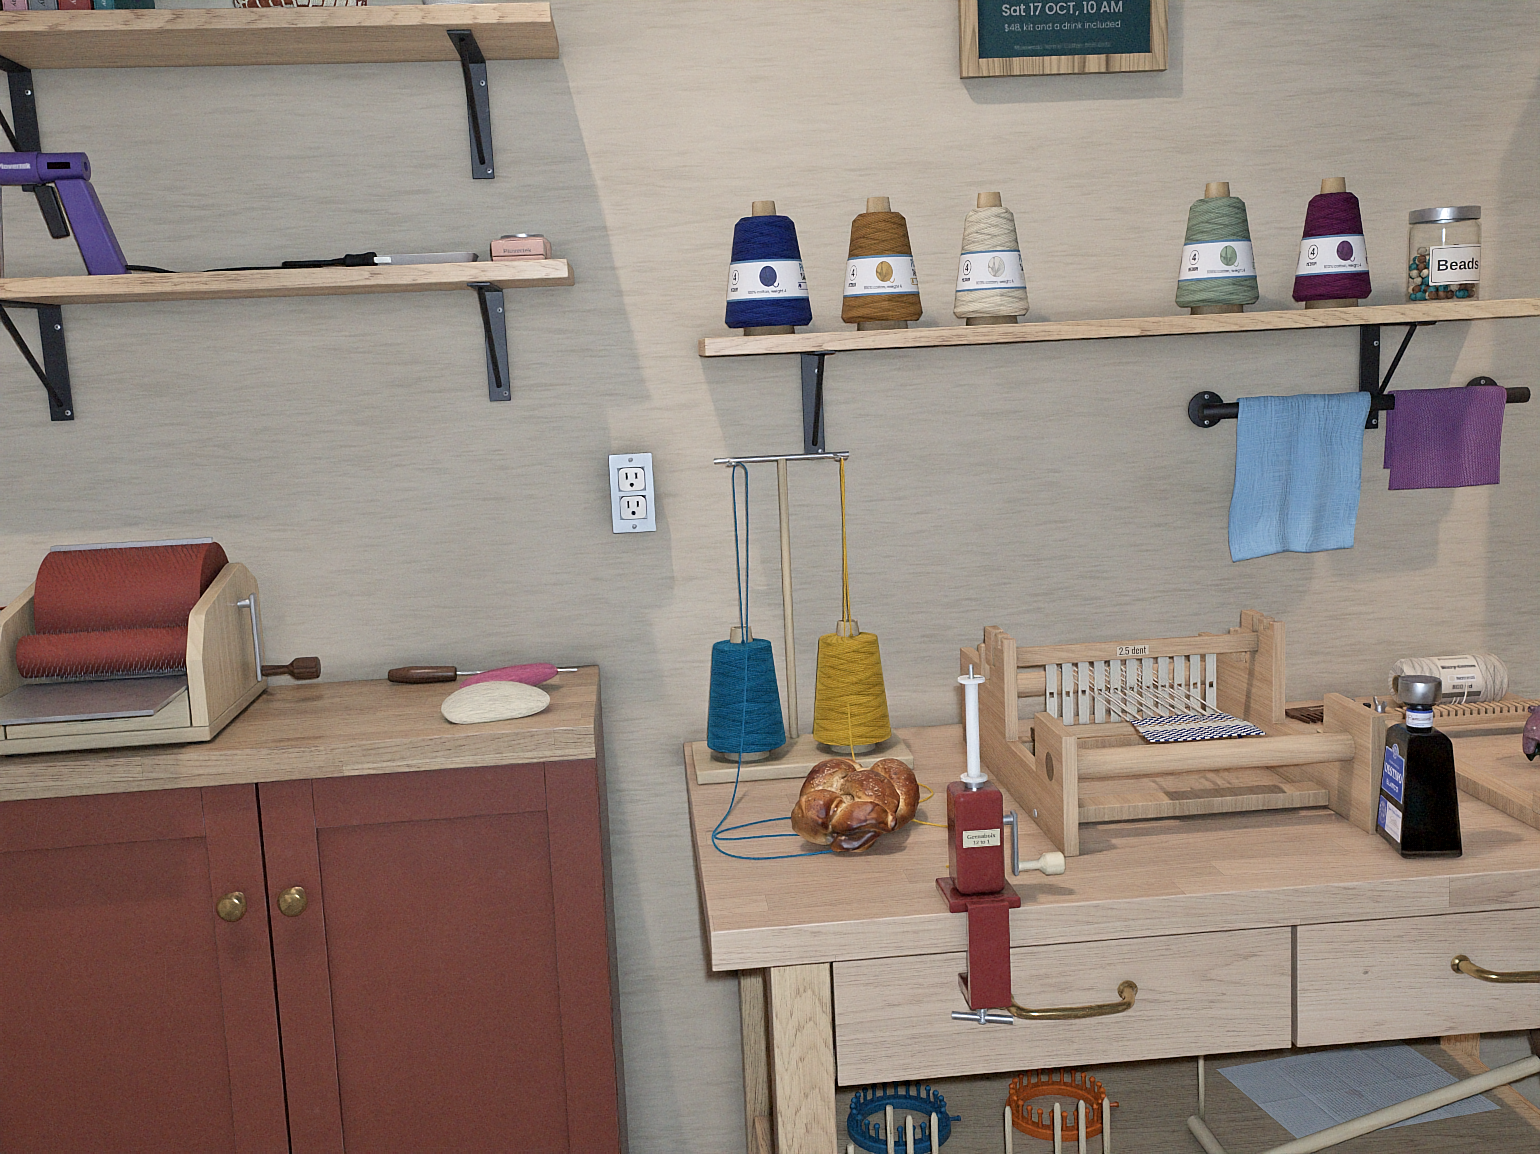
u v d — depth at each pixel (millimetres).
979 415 2075
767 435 2051
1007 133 2023
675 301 2013
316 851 1742
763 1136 2060
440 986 1788
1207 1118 2023
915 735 2079
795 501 2068
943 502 2088
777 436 2052
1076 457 2097
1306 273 1985
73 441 1965
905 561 2095
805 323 1914
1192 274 1957
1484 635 2193
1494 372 2137
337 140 1942
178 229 1940
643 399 2027
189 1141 1785
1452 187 2092
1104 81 2026
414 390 1997
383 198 1958
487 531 2033
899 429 2067
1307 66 2049
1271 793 1683
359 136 1944
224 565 1918
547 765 1753
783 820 1733
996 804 1427
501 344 1992
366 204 1957
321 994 1767
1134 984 1523
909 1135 1779
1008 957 1426
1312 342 2105
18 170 1790
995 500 2094
